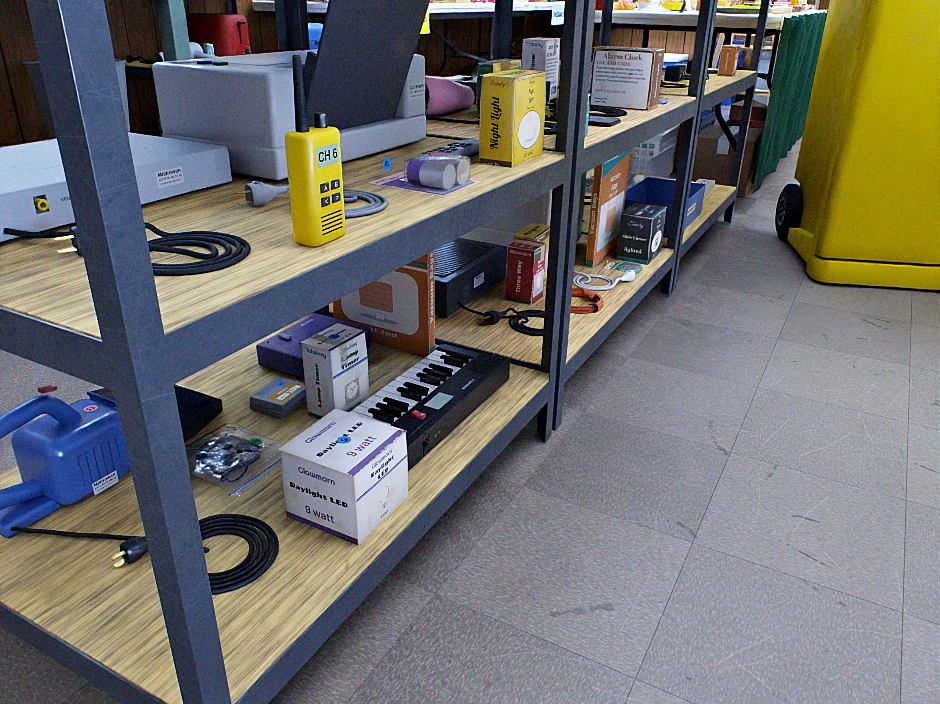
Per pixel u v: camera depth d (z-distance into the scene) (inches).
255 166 39.70
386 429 40.48
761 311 82.47
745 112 107.82
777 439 58.68
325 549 38.20
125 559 36.79
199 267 27.15
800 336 76.57
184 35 108.28
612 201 78.89
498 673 38.09
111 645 32.42
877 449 57.63
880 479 54.04
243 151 39.70
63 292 25.35
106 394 63.29
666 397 64.49
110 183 19.77
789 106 131.25
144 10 127.33
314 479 38.07
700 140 127.97
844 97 84.63
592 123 59.03
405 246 33.40
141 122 131.69
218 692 28.75
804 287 89.52
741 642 40.19
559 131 48.74
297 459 38.14
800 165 103.85
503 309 67.45
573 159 49.91
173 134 41.83
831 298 86.40
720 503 51.16
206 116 40.04
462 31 218.90
